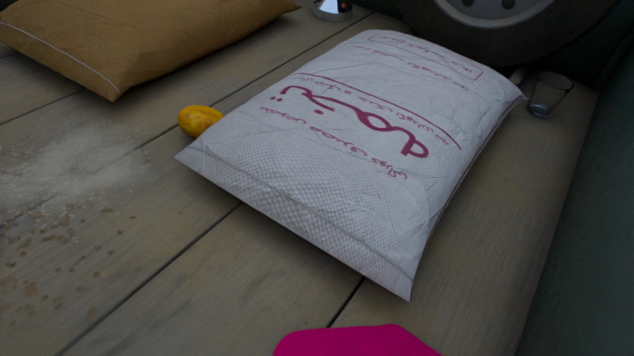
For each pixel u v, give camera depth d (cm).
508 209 76.2
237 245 64.4
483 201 77.1
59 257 59.8
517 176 83.3
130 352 51.2
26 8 89.4
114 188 70.5
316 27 125.3
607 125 77.8
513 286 63.9
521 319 59.9
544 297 56.4
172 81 96.1
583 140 95.1
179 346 52.3
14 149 74.9
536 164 86.8
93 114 84.4
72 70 83.3
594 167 69.5
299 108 68.0
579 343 37.6
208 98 92.5
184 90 93.9
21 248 60.3
